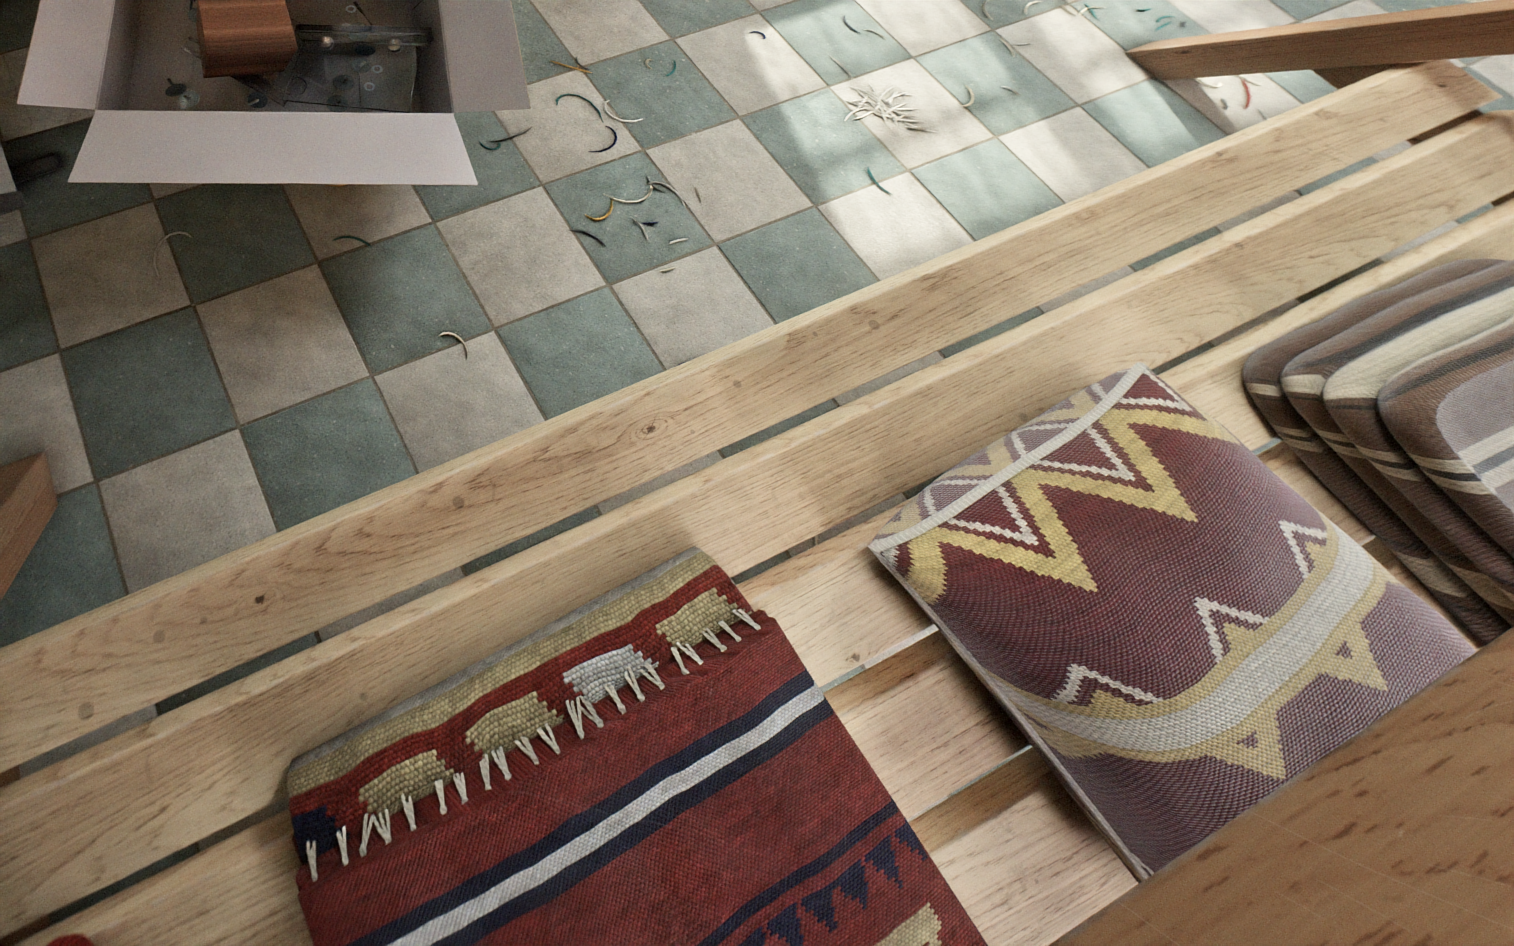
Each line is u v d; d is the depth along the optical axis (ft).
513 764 1.275
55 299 2.415
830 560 1.600
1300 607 1.293
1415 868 0.508
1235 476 1.443
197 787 1.376
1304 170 2.134
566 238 2.581
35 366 2.307
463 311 2.436
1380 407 1.579
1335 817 0.546
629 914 1.166
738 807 1.238
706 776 1.256
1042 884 1.343
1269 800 0.568
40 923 1.408
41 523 1.974
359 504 1.647
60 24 2.250
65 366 2.314
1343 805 0.552
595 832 1.212
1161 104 2.948
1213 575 1.322
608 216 2.627
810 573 1.583
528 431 1.744
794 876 1.200
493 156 2.736
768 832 1.225
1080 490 1.474
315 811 1.269
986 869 1.351
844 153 2.790
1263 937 0.497
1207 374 1.825
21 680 1.449
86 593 2.010
